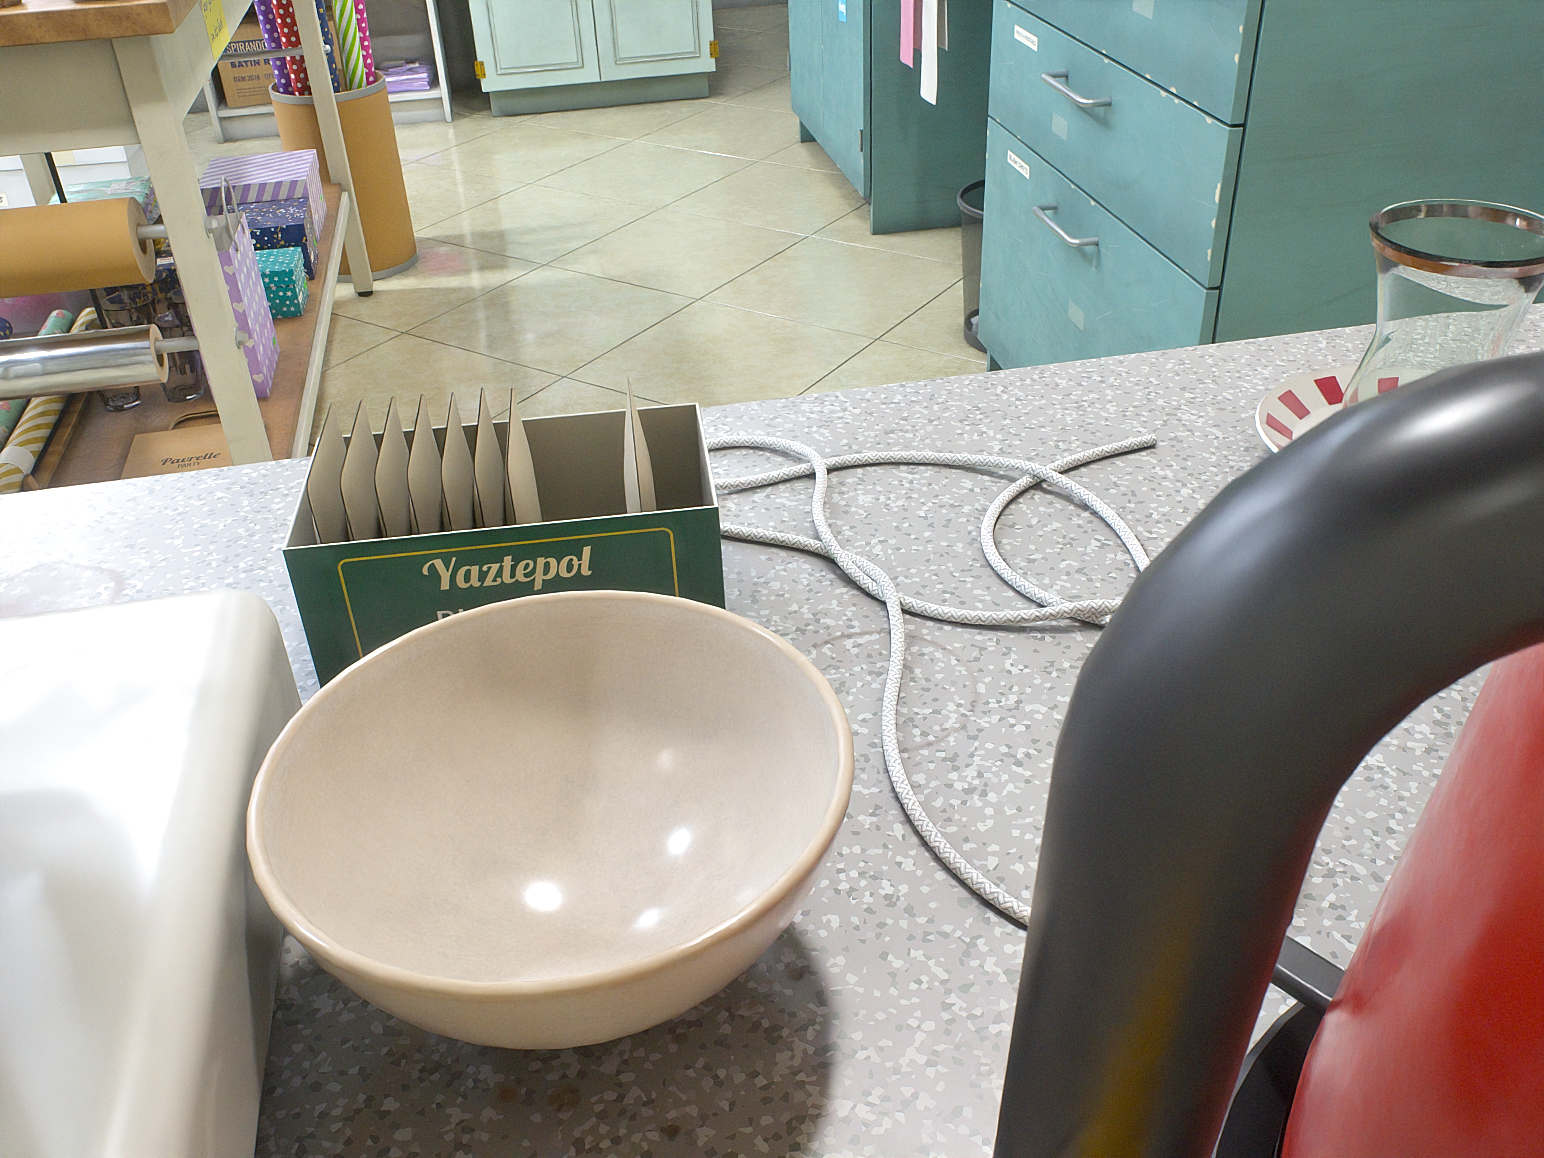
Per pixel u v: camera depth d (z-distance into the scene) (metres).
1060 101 2.042
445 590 0.408
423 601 0.409
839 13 3.253
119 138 1.481
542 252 3.327
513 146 4.085
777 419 0.563
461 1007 0.251
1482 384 0.108
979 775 0.380
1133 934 0.121
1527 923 0.164
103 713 0.308
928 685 0.414
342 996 0.325
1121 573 0.459
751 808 0.335
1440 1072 0.181
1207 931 0.119
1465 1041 0.176
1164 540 0.475
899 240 3.295
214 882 0.271
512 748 0.354
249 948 0.282
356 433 0.420
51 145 1.472
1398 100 1.596
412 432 0.454
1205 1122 0.136
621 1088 0.301
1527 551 0.103
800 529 0.491
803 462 0.532
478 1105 0.299
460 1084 0.303
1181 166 1.702
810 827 0.307
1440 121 1.620
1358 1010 0.211
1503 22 1.569
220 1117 0.247
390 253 3.214
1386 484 0.105
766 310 2.972
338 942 0.287
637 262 3.245
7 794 0.286
